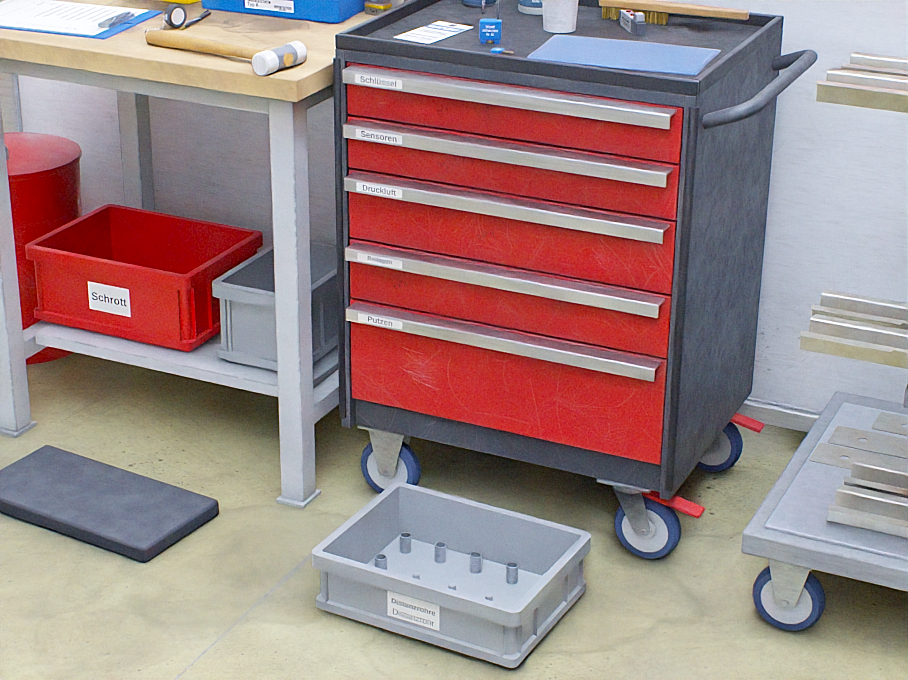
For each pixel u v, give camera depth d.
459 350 3.260
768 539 2.987
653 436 3.151
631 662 3.002
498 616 2.932
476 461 3.656
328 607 3.113
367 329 3.330
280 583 3.218
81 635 3.059
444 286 3.224
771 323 3.621
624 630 3.091
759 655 3.026
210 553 3.311
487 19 3.157
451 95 3.038
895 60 2.837
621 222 2.994
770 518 3.035
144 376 4.012
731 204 3.197
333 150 3.919
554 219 3.040
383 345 3.328
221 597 3.173
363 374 3.372
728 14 3.256
